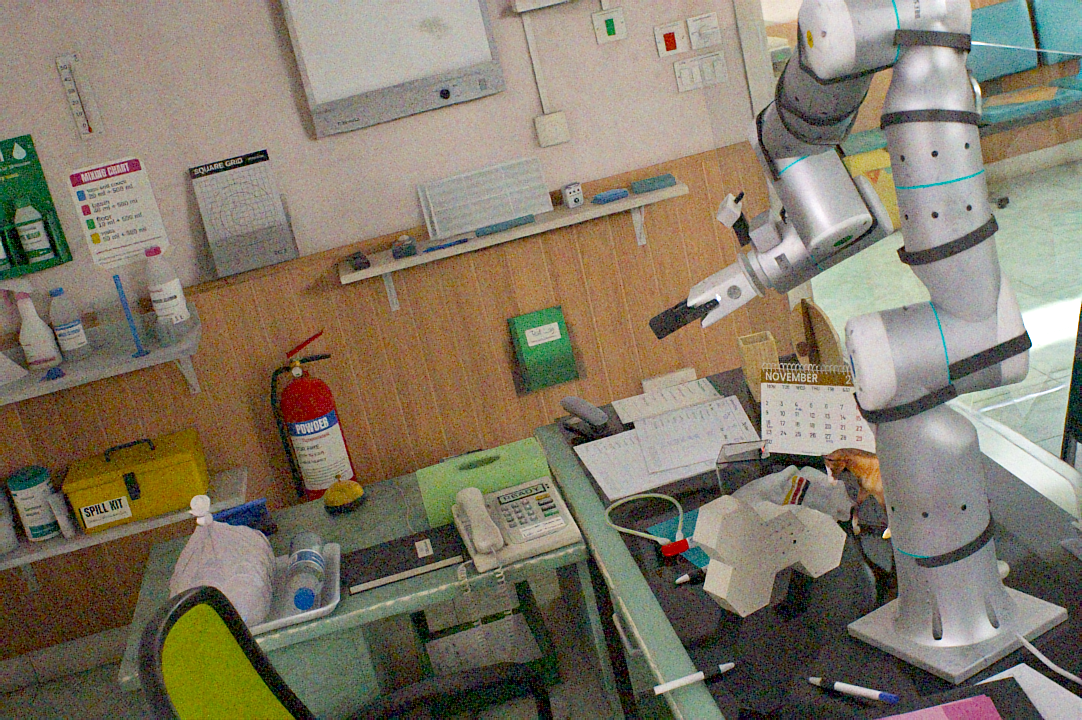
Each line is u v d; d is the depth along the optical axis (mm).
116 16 3697
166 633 1913
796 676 1844
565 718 2566
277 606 2451
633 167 4038
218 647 2078
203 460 3962
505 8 3862
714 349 4215
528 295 4074
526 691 2691
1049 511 2111
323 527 2757
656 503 2458
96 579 4073
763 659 1902
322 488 3939
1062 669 1726
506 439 4176
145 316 3885
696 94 4015
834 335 2587
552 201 4015
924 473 1740
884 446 1763
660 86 3991
